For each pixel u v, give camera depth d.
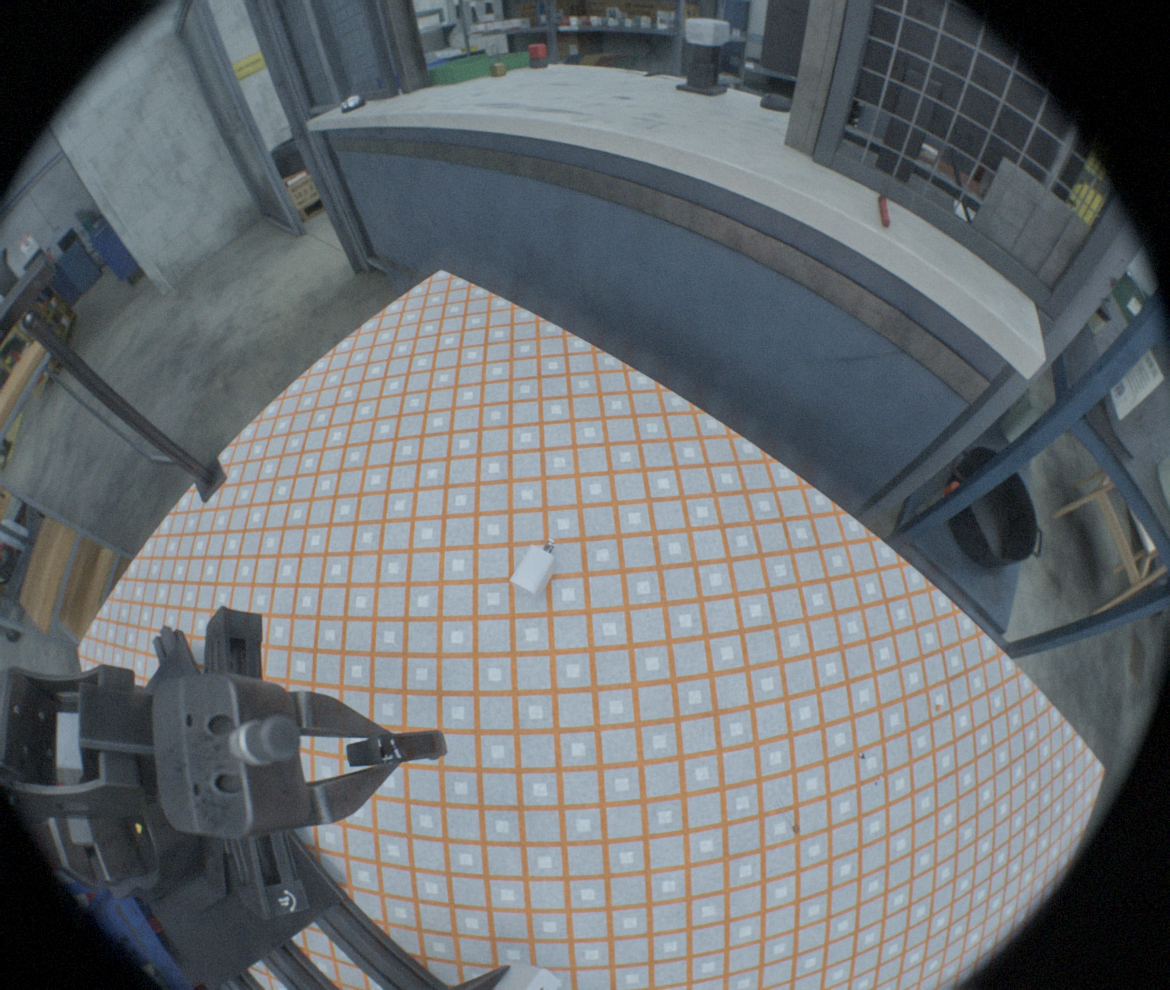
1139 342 0.186
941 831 0.256
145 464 1.595
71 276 3.466
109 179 1.435
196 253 2.608
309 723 0.162
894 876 0.245
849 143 0.465
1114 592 0.861
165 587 0.462
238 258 2.554
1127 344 0.211
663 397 0.545
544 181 0.704
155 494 1.493
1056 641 0.576
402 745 0.199
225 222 2.655
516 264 0.989
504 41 3.143
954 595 0.883
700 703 0.376
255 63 1.723
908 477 0.712
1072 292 0.224
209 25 0.811
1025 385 0.386
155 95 1.257
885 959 0.185
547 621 0.426
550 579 0.446
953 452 0.583
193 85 1.463
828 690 0.365
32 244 3.336
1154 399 0.205
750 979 0.217
